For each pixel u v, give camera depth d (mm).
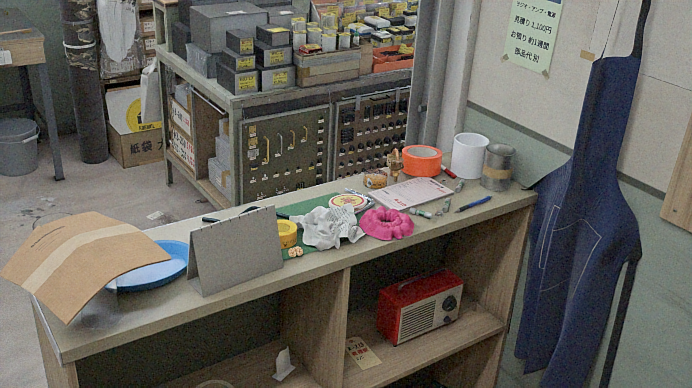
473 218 1632
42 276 1123
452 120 1913
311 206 1616
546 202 1725
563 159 1659
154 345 1600
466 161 1769
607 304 1624
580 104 1581
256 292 1335
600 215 1536
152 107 3393
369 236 1516
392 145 3235
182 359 1668
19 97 3832
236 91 2704
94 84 3578
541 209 1753
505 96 1768
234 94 2701
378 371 1744
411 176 1788
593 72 1359
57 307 1077
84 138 3682
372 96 3030
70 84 3573
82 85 3543
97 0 3384
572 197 1528
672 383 1546
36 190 3467
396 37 3319
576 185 1513
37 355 2433
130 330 1203
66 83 3945
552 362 1696
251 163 2815
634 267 1554
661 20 1373
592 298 1596
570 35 1561
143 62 3805
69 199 3406
